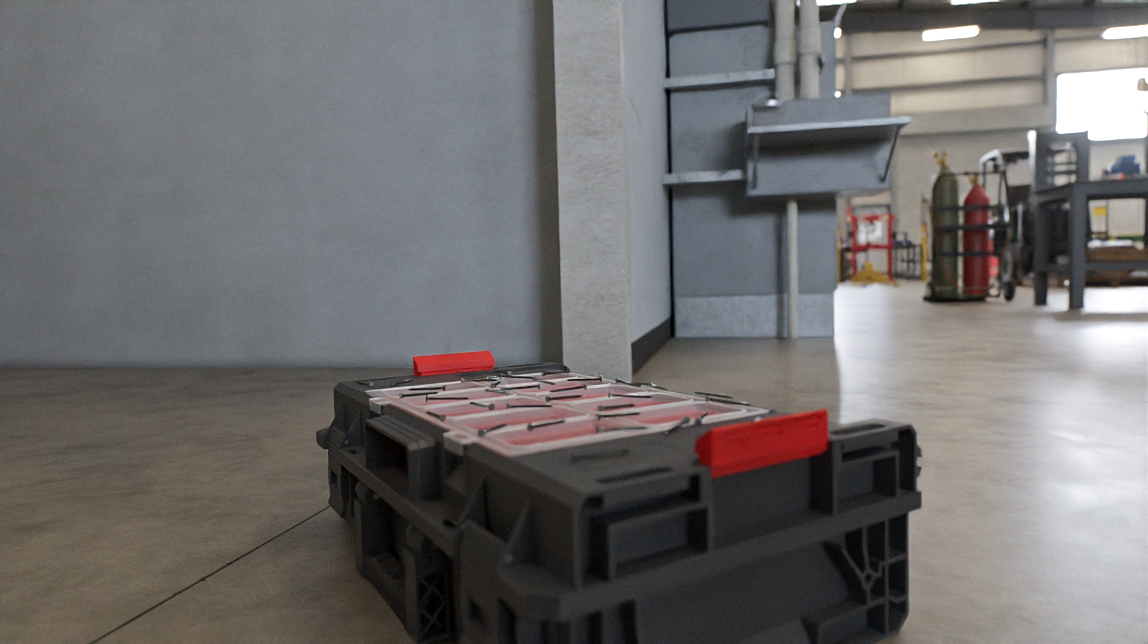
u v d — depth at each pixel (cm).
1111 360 221.5
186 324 268.1
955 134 1974.2
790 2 308.3
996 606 62.8
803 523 51.3
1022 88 1949.0
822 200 322.4
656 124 294.1
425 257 246.1
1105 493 93.0
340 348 255.1
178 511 95.7
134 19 264.8
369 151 248.1
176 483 109.5
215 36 258.1
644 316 246.5
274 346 260.7
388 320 250.5
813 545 55.4
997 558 73.2
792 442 50.1
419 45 241.9
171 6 261.2
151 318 271.2
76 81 271.9
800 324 327.7
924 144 1992.4
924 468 106.9
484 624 53.0
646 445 52.4
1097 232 1025.4
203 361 267.5
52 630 63.0
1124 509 86.8
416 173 244.9
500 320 241.7
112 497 103.0
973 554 74.3
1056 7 1882.4
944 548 76.1
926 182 1995.7
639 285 234.7
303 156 253.6
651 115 276.4
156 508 97.2
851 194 303.5
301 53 251.3
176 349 269.7
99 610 66.7
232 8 256.0
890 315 469.6
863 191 293.2
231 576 73.7
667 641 48.1
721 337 335.8
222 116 259.5
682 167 334.7
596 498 42.6
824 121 290.2
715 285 334.8
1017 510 87.4
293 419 159.4
